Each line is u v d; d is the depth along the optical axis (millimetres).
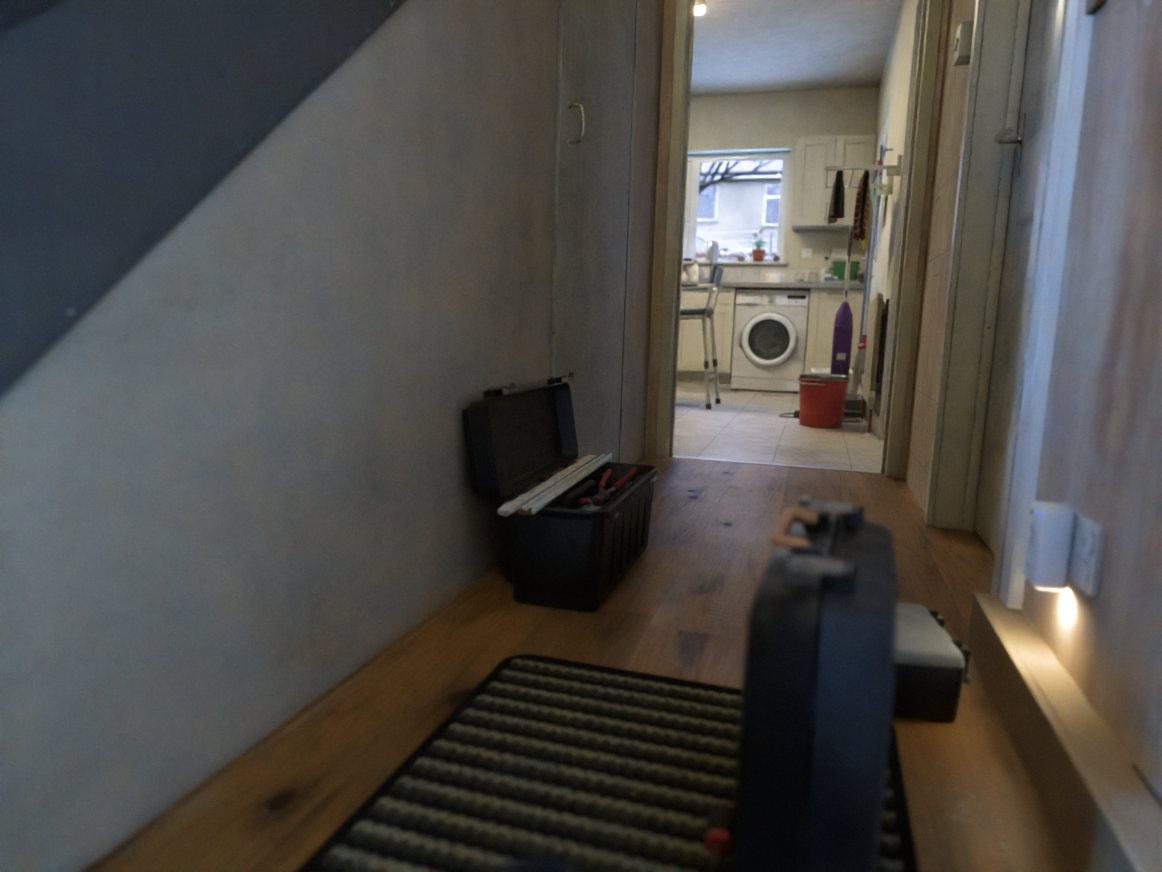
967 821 864
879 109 6234
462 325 1459
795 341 6386
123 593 769
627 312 2666
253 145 884
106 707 760
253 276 913
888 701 614
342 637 1147
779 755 642
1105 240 1001
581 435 2247
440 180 1335
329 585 1106
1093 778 778
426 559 1387
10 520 654
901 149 4011
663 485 2620
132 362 760
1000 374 1966
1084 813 767
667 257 3015
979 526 2064
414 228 1262
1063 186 1152
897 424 2850
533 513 1368
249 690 959
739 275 7007
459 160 1398
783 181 6927
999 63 1970
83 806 743
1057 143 1167
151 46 742
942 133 2557
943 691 1071
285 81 927
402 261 1234
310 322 1021
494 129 1533
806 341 6745
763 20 5188
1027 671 1021
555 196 1898
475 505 1577
